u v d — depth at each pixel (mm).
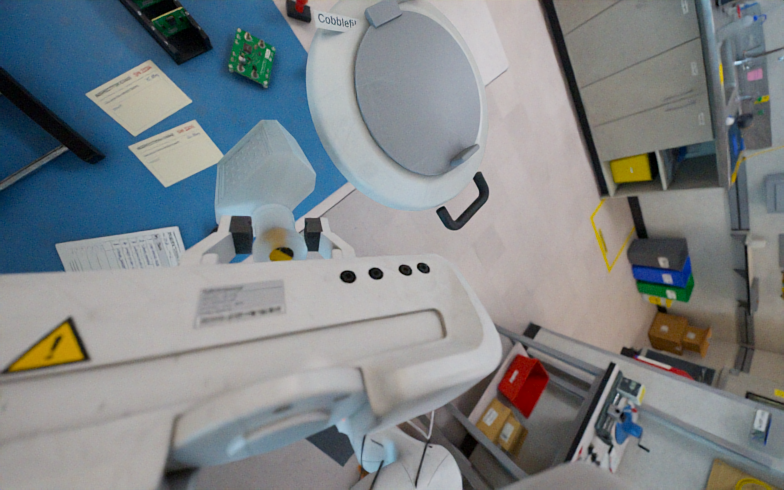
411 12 207
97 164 367
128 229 386
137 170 388
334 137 194
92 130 362
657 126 2086
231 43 437
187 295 90
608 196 2748
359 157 201
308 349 90
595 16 1919
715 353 3480
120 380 70
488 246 1976
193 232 425
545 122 2248
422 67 215
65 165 352
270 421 71
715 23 1596
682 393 1427
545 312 2418
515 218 2120
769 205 2275
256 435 70
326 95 187
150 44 387
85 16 352
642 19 1769
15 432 57
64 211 354
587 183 2671
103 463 56
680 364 3061
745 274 2778
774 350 3127
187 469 81
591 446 1203
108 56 366
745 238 2583
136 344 75
